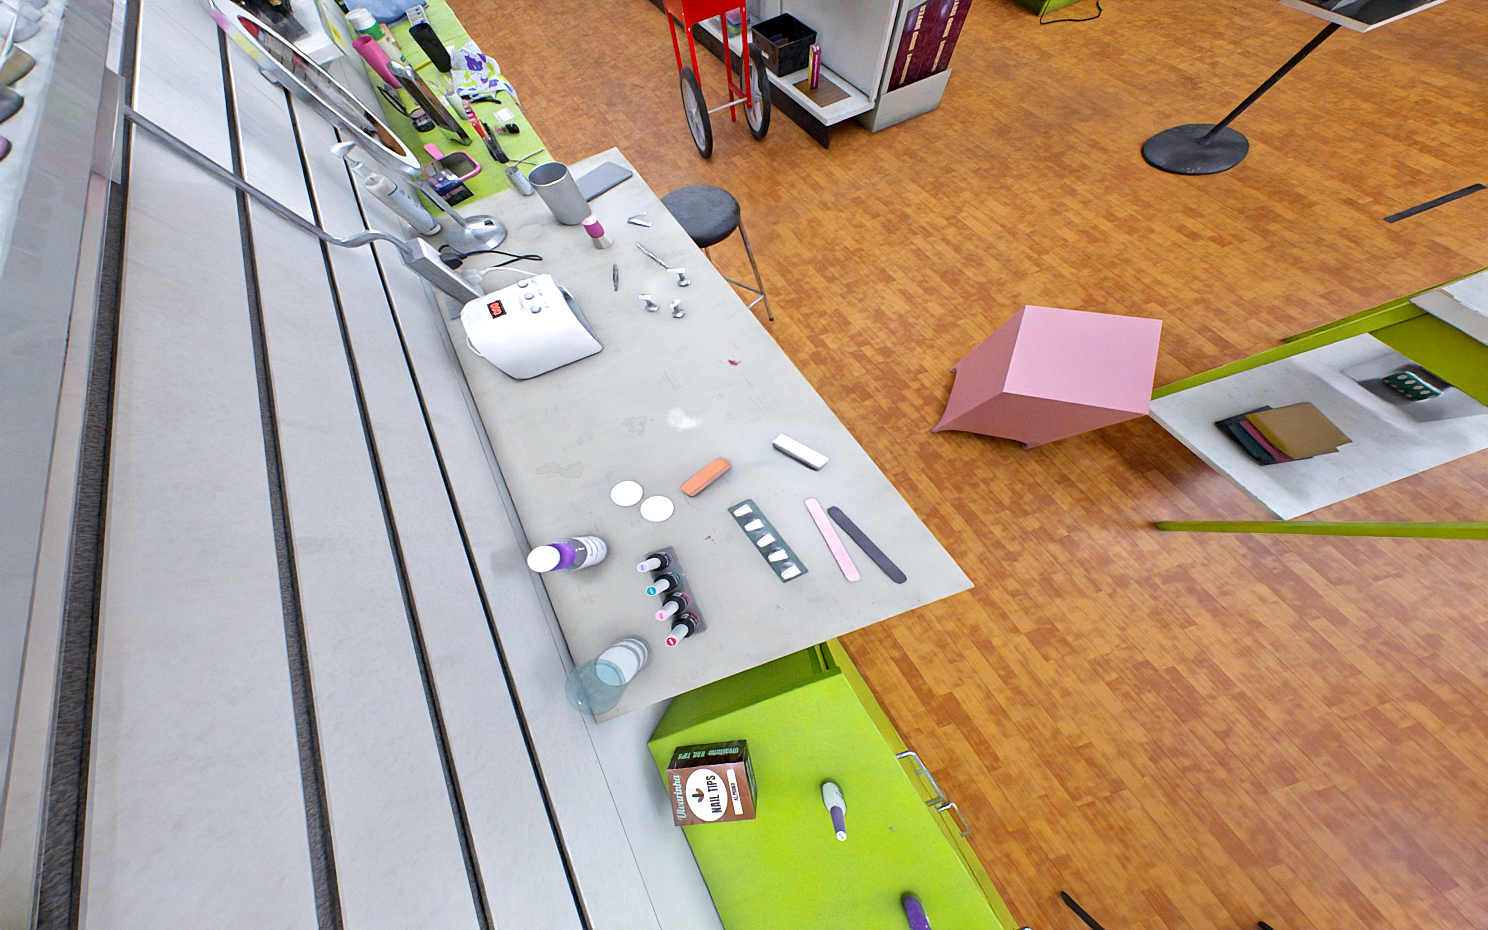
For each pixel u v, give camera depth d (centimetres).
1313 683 100.6
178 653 19.1
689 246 62.6
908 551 42.9
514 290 52.1
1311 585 107.4
